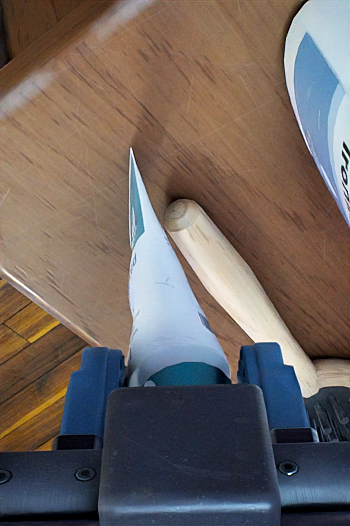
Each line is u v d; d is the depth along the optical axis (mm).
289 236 362
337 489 191
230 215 349
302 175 344
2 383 1636
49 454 203
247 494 159
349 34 270
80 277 354
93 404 229
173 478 162
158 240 287
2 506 188
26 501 190
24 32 355
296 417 223
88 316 368
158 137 320
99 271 354
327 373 402
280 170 340
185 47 300
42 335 1583
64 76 297
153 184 332
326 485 192
